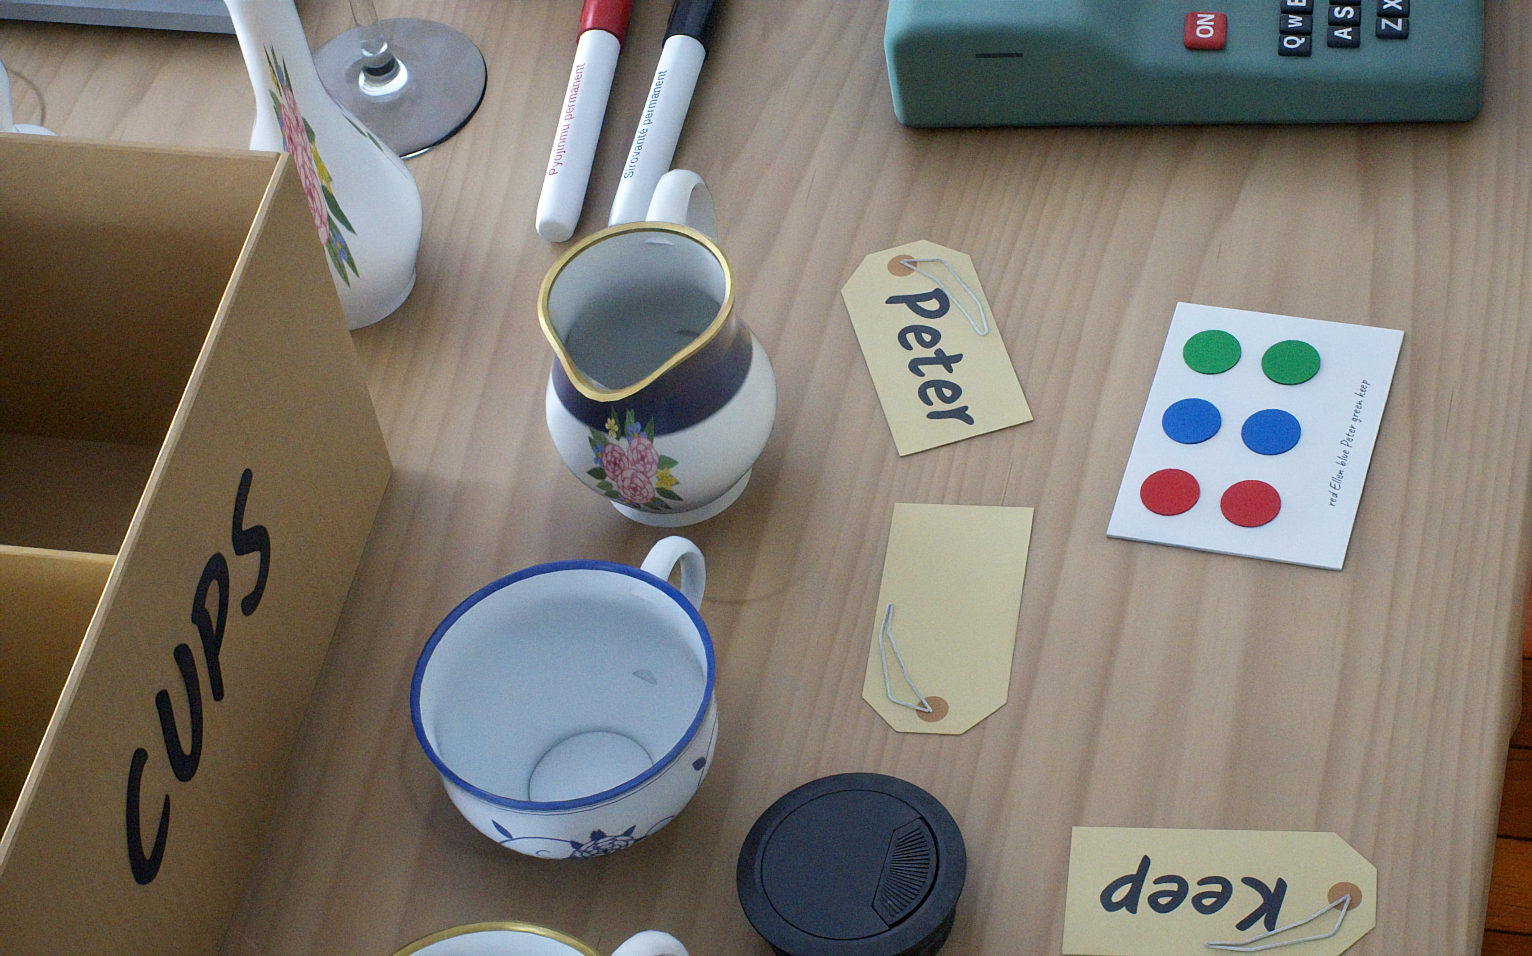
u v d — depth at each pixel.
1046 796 1.228
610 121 1.439
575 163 1.408
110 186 1.261
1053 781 1.231
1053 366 1.337
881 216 1.391
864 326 1.359
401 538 1.328
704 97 1.440
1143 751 1.234
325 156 1.340
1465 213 1.356
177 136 1.463
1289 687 1.242
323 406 1.279
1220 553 1.278
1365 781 1.216
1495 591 1.255
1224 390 1.319
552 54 1.464
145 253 1.283
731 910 1.217
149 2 1.485
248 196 1.250
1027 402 1.329
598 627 1.254
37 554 1.161
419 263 1.407
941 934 1.194
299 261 1.247
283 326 1.239
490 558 1.318
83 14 1.495
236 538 1.215
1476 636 1.245
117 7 1.488
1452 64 1.363
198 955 1.216
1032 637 1.267
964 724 1.249
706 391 1.268
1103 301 1.353
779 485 1.321
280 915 1.239
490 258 1.404
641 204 1.392
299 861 1.251
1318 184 1.373
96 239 1.283
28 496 1.356
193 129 1.465
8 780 1.261
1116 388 1.328
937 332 1.353
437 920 1.230
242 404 1.212
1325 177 1.375
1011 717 1.249
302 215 1.247
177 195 1.257
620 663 1.257
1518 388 1.305
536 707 1.257
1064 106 1.392
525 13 1.480
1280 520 1.282
